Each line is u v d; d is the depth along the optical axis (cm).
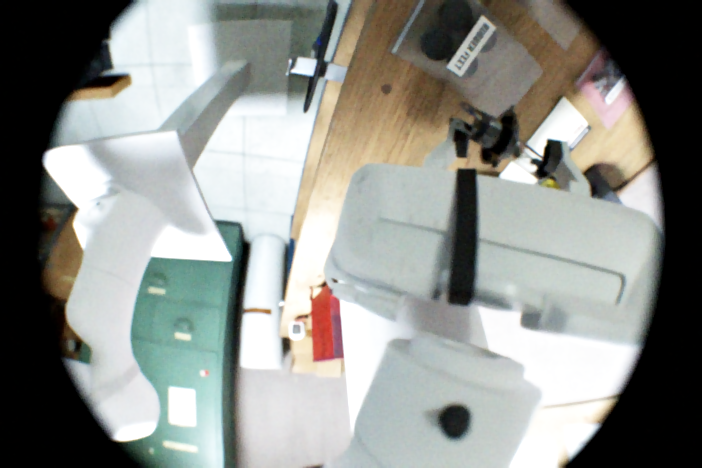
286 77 83.0
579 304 6.3
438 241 11.1
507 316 69.6
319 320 44.9
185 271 127.1
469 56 13.1
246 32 63.0
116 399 15.4
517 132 10.6
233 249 149.2
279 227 176.0
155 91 72.1
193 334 108.4
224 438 85.7
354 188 14.3
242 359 127.2
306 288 55.6
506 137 11.4
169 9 45.9
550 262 8.0
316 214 31.8
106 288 20.0
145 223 28.5
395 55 15.1
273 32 65.4
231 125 98.9
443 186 11.7
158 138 21.1
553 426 38.0
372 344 23.0
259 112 95.1
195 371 97.0
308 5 59.2
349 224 13.5
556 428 36.8
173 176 26.6
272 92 87.8
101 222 21.5
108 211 22.7
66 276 83.0
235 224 162.0
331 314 39.8
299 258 42.1
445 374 7.0
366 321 24.8
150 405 19.9
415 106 19.3
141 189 27.0
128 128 81.8
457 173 11.5
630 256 5.6
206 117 48.7
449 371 7.4
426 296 10.3
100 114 68.4
